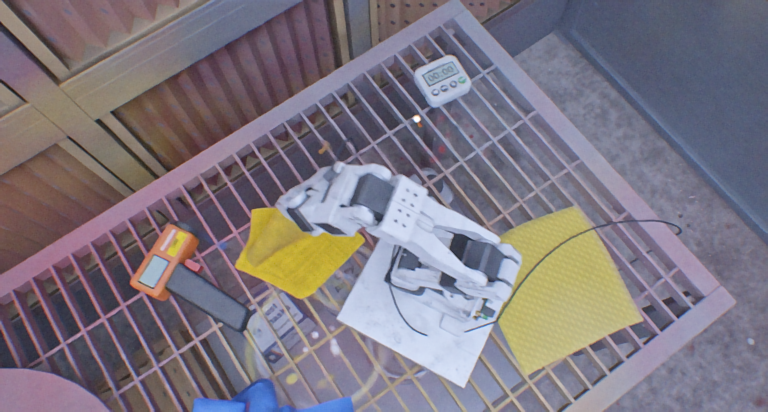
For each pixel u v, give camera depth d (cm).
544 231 80.3
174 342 77.4
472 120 87.3
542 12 173.7
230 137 86.5
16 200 104.5
